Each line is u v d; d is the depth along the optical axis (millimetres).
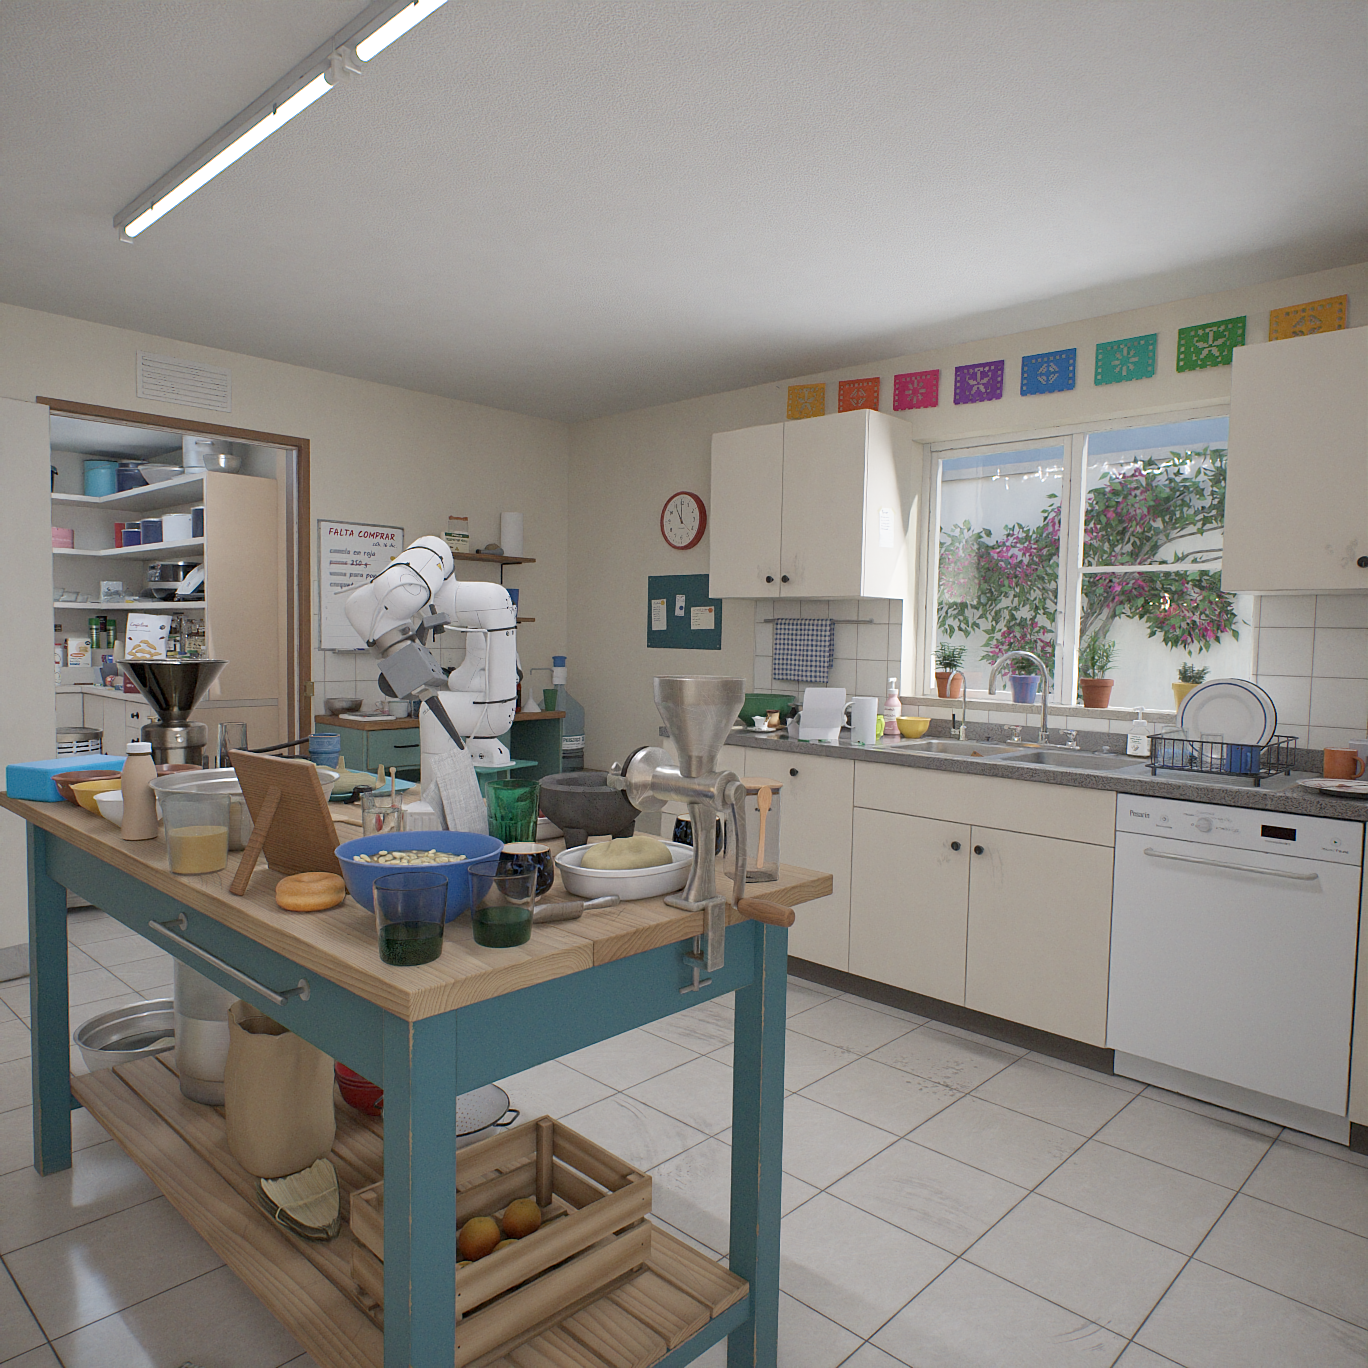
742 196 2552
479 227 2780
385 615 1509
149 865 1648
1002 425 3698
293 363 4262
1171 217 2630
